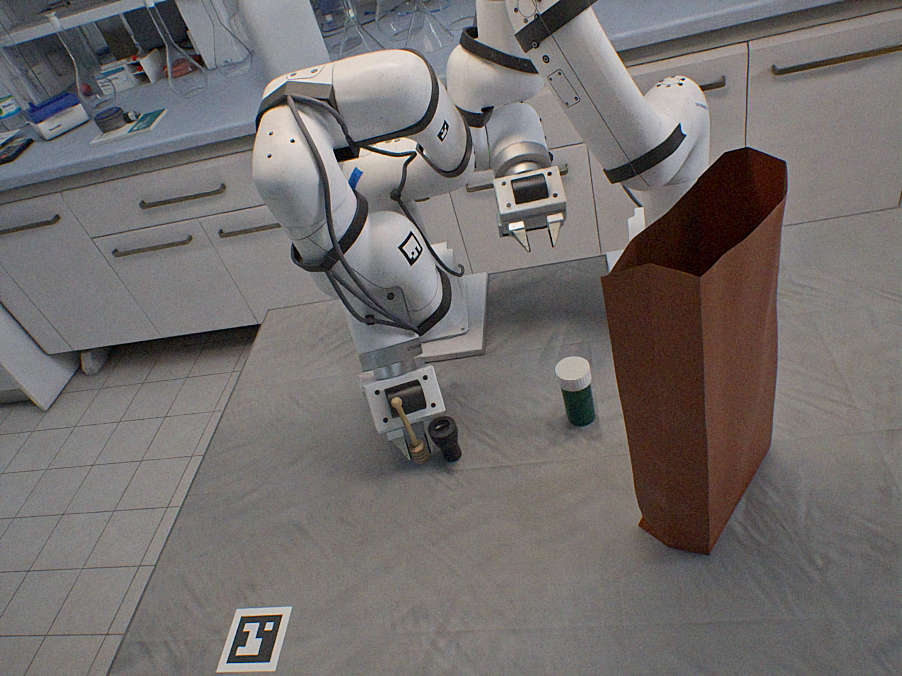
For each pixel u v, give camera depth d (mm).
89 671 1704
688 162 781
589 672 591
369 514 784
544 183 830
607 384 838
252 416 971
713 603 607
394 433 799
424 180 819
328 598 715
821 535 627
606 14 1712
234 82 2158
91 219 2163
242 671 678
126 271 2299
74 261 2293
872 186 1810
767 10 1516
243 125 1844
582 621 626
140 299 2383
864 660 543
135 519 2064
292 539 786
